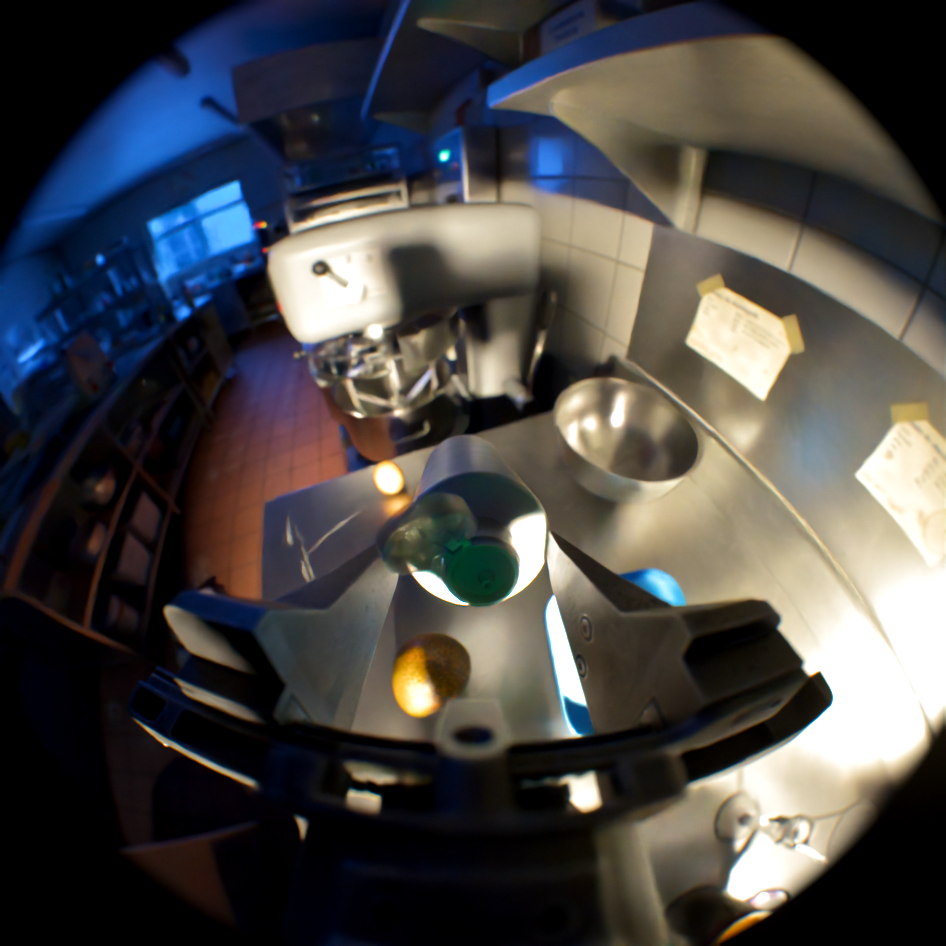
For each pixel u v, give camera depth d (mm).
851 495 214
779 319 251
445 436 828
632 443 501
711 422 408
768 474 331
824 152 78
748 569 344
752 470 351
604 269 506
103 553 773
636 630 61
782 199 175
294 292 438
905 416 135
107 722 593
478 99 541
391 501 454
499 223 484
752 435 343
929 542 115
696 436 390
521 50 317
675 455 437
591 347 635
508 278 573
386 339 625
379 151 1875
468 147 575
